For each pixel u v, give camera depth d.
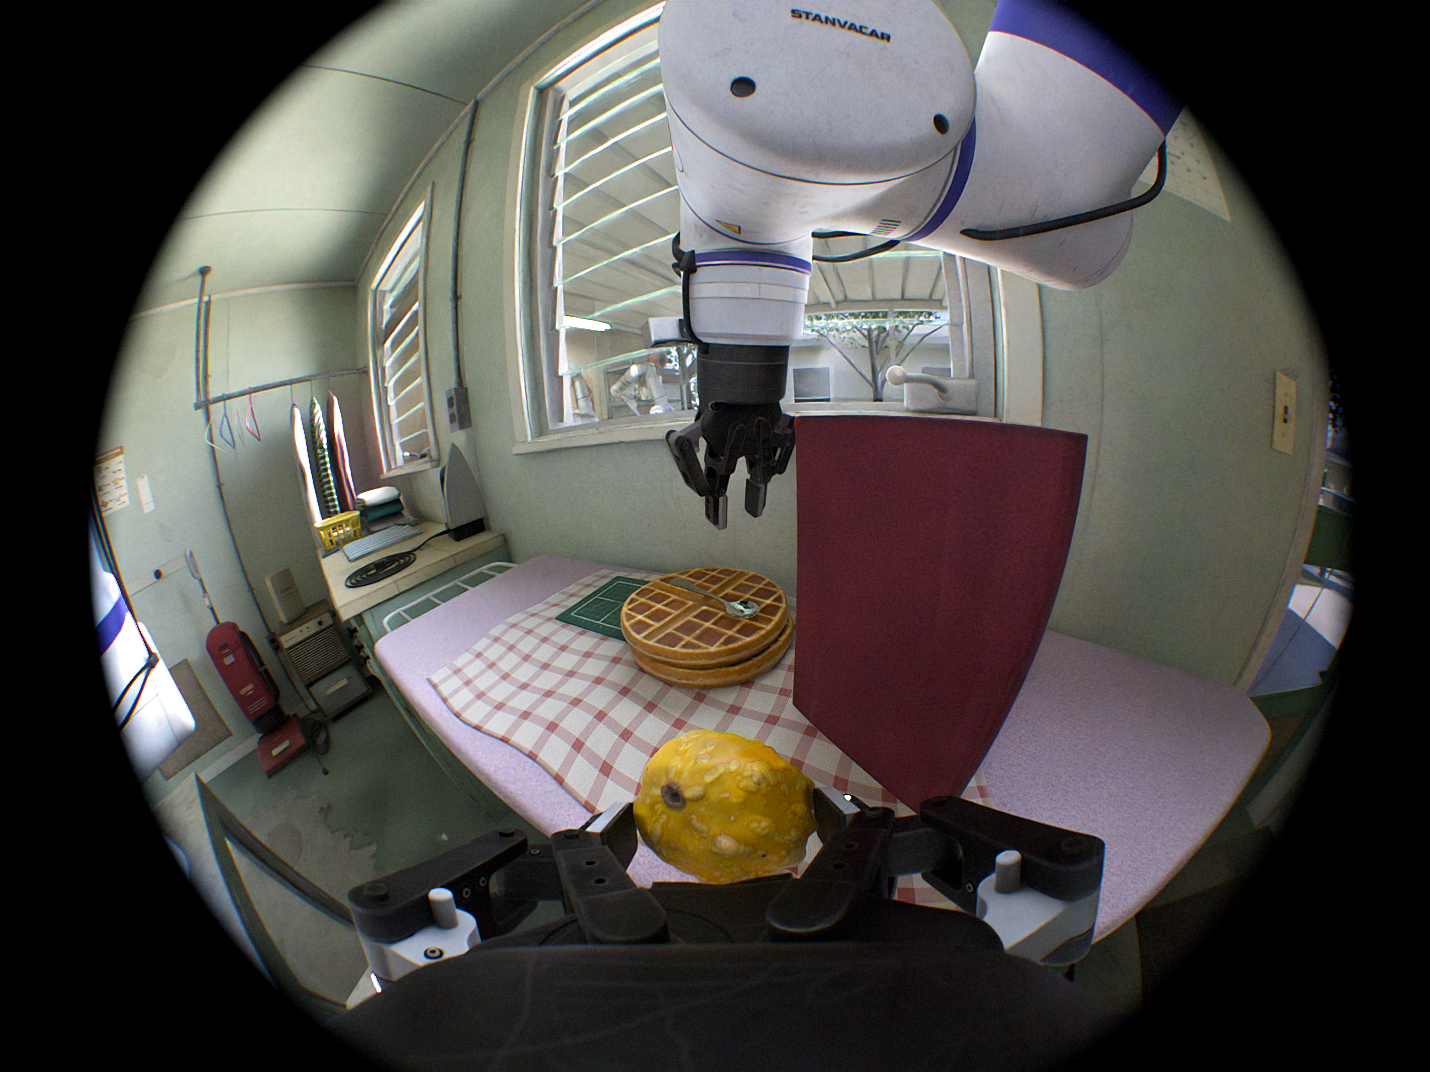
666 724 0.258
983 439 0.104
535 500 0.708
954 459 0.117
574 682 0.306
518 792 0.187
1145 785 0.099
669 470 0.535
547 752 0.225
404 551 0.712
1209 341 0.125
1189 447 0.190
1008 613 0.108
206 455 0.467
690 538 0.561
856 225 0.115
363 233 0.698
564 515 0.679
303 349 0.855
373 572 0.562
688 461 0.276
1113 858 0.073
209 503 0.513
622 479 0.581
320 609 1.020
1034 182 0.064
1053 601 0.098
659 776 0.103
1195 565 0.214
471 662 0.326
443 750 0.611
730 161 0.072
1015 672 0.106
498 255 0.536
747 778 0.097
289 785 0.557
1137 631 0.284
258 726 0.599
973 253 0.118
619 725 0.256
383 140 0.329
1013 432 0.093
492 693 0.283
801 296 0.212
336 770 0.749
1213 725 0.091
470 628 0.395
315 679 0.923
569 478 0.637
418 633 0.376
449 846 0.657
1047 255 0.096
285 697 0.856
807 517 0.206
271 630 0.841
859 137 0.050
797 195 0.084
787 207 0.097
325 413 1.074
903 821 0.073
